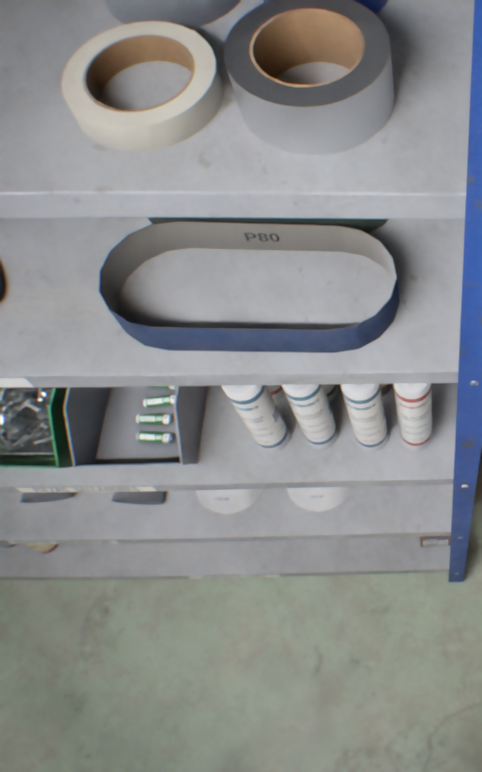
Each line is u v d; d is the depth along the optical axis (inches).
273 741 66.47
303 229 33.24
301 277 34.04
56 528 55.87
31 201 21.41
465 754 66.73
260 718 67.27
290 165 21.94
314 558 69.23
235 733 66.61
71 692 67.38
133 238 32.59
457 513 51.44
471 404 34.76
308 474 45.28
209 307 33.13
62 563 67.96
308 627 70.96
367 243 33.58
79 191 21.20
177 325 32.66
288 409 47.11
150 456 45.19
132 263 33.42
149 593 71.66
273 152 22.13
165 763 65.21
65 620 70.15
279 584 72.60
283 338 31.20
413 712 68.08
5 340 31.96
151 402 46.19
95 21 24.30
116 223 34.91
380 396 40.59
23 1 24.61
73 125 22.27
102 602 71.07
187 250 34.41
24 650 68.76
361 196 21.69
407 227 35.57
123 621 70.40
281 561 68.98
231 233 33.49
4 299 32.85
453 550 61.35
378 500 57.93
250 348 31.97
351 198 21.76
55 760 64.85
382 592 72.68
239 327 32.75
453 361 32.47
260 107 20.89
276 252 34.59
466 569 74.00
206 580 72.46
